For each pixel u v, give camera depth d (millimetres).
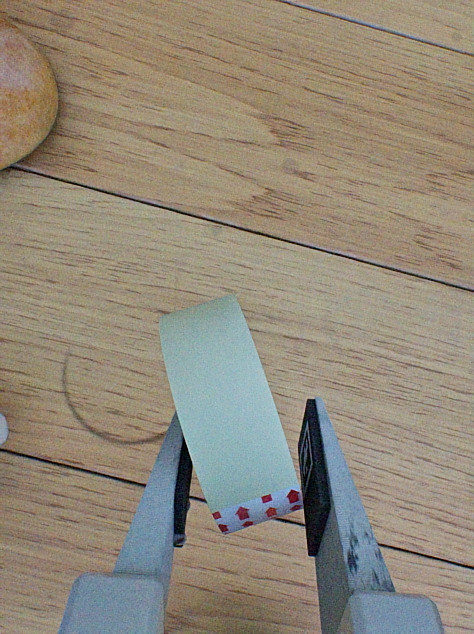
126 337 265
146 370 263
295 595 252
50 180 276
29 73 250
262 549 254
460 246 288
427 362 275
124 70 289
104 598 77
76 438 255
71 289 267
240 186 283
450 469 267
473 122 301
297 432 264
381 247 284
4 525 247
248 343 106
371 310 278
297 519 257
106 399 260
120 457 256
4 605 241
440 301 281
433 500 264
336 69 299
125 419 259
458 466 268
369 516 260
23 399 256
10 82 242
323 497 104
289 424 265
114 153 281
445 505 264
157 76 290
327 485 107
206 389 102
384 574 88
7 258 267
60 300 266
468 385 275
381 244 284
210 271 274
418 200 290
